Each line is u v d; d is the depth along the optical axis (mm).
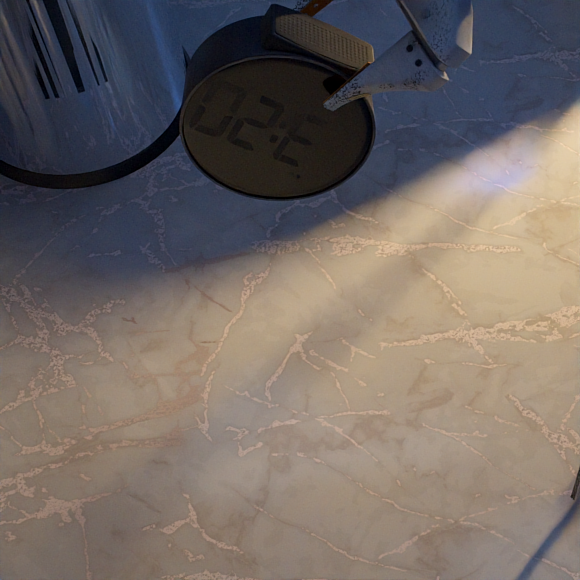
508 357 1191
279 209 1261
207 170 855
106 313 1187
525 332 1207
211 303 1200
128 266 1215
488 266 1242
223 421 1138
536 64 1382
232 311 1197
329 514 1099
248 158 851
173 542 1077
